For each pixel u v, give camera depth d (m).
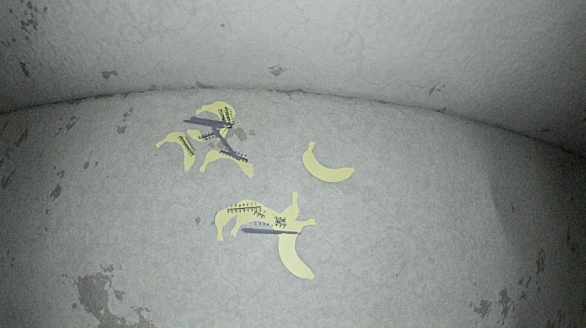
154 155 0.542
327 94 0.695
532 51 0.363
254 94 0.664
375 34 0.467
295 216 0.515
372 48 0.510
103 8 0.324
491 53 0.433
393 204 0.552
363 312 0.426
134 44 0.455
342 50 0.526
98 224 0.436
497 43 0.394
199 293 0.412
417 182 0.589
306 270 0.460
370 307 0.432
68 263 0.368
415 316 0.422
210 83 0.640
